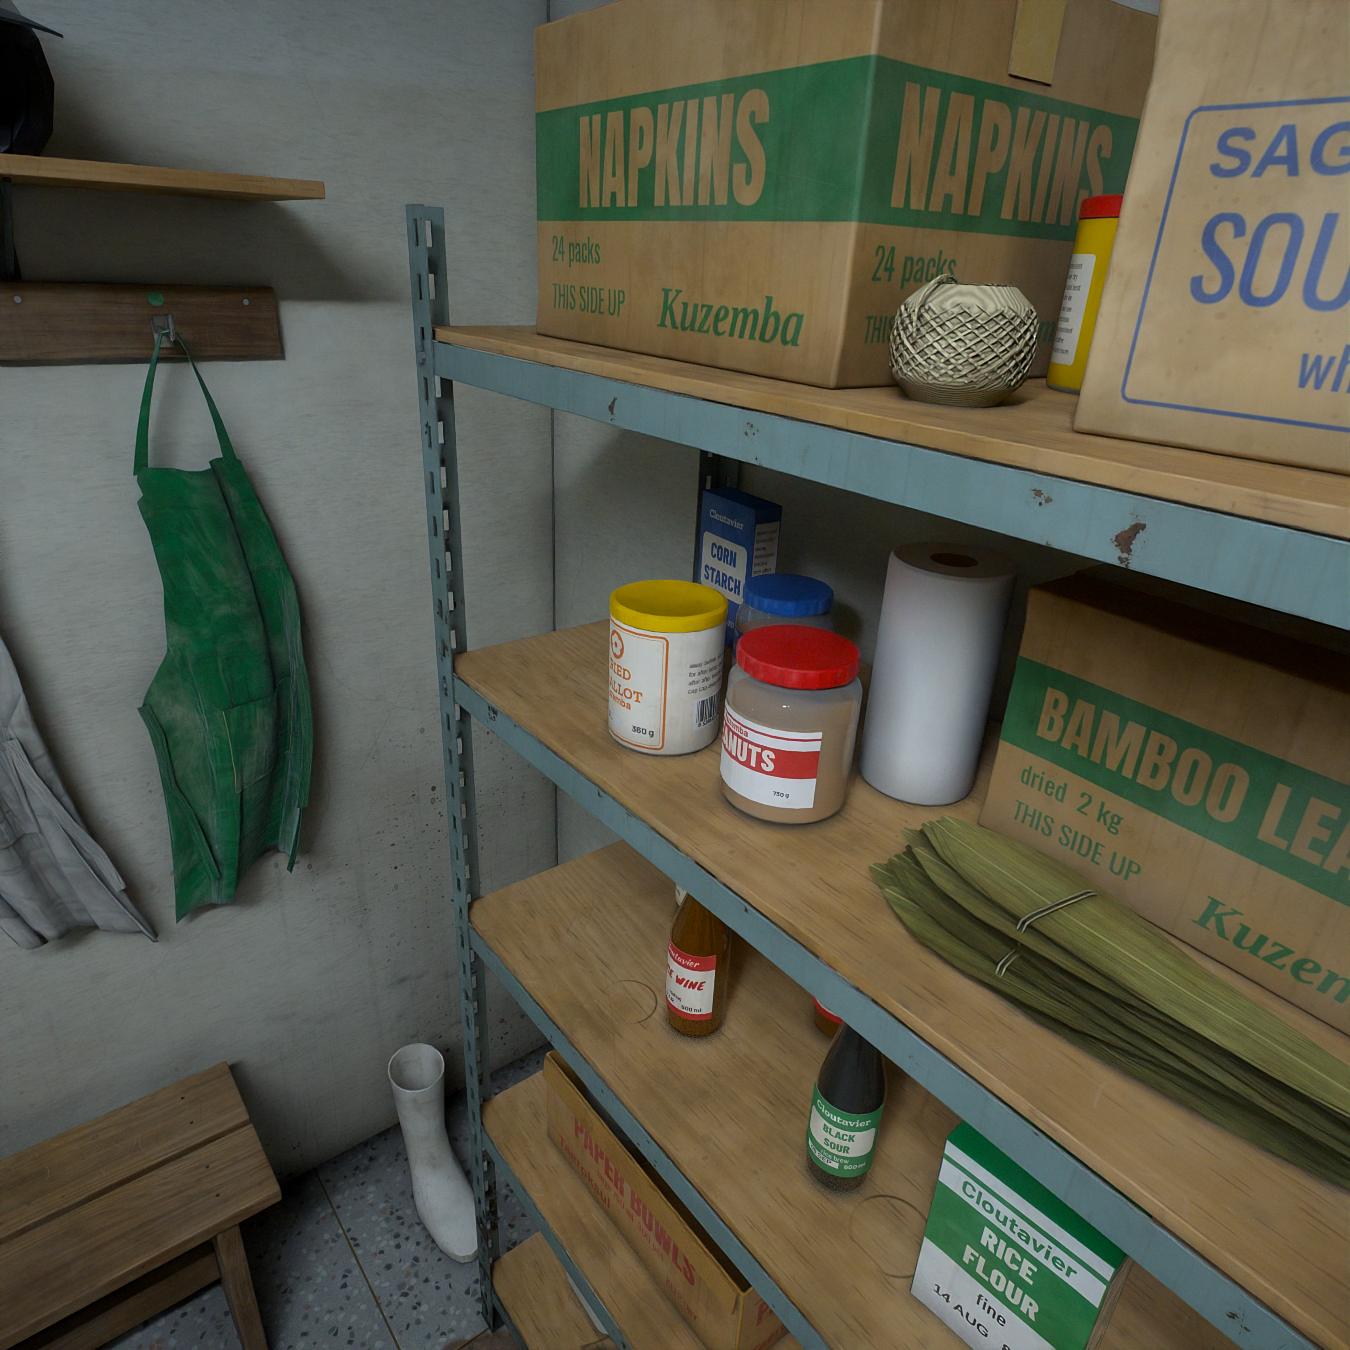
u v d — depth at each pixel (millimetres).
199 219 1196
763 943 723
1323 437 420
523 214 1465
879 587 1130
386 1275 1712
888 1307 806
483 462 1575
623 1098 998
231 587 1318
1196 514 398
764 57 605
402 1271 1720
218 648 1330
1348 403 409
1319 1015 625
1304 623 679
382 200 1327
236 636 1345
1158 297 452
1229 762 637
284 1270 1712
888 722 841
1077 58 647
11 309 1094
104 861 1350
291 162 1239
